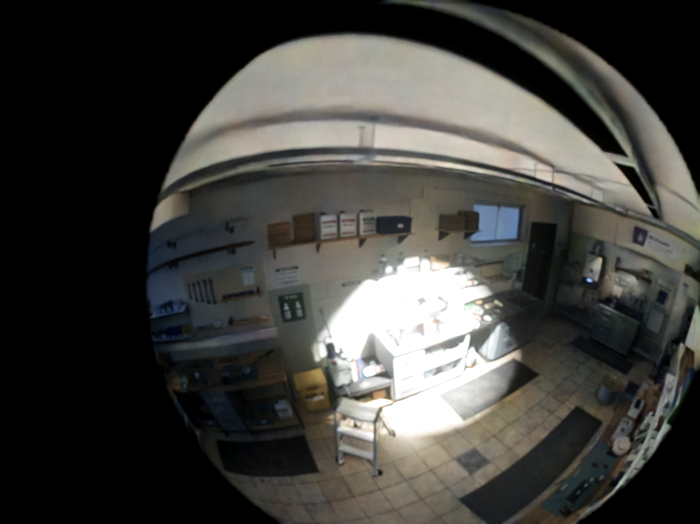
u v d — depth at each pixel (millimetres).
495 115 648
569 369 3729
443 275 3573
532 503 1492
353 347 3134
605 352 4087
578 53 148
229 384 1736
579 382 3370
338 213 2521
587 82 226
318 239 2344
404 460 2212
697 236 1262
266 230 2129
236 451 1570
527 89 293
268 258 2229
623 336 3796
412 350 2850
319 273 2612
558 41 141
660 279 3293
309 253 2480
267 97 360
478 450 2366
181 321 1639
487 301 4204
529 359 4084
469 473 2048
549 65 184
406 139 1161
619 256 4197
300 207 2267
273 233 1993
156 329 1227
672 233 2812
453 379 3615
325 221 2285
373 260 2931
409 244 3127
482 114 659
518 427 2666
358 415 1975
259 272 2183
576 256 5189
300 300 2562
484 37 155
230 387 1711
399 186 2799
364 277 2929
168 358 1427
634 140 409
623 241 4073
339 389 2636
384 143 1269
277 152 627
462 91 485
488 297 4250
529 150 1093
